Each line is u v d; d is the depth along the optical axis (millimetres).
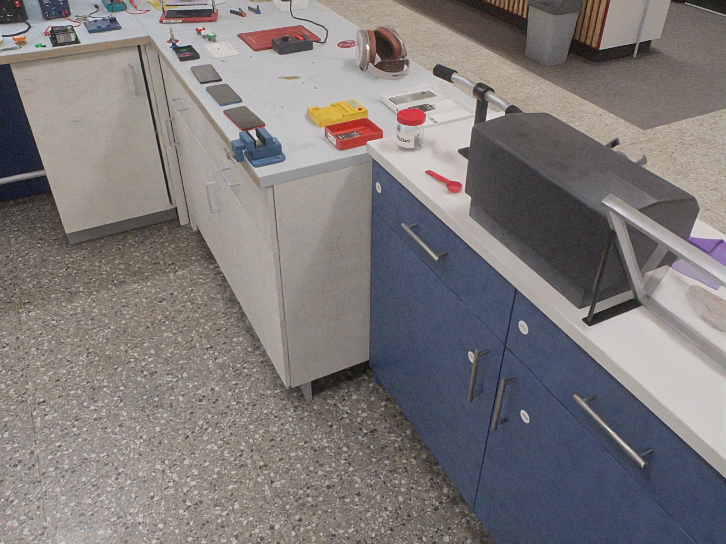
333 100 1941
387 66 2055
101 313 2458
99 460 1933
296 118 1837
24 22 2465
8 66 2796
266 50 2287
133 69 2471
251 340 2348
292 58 2225
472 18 5495
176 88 2318
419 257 1584
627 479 1102
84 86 2423
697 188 3247
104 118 2521
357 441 1996
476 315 1409
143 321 2424
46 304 2497
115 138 2584
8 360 2258
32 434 2007
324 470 1912
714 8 5677
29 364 2244
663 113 3970
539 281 1188
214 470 1909
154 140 2663
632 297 1154
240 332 2381
